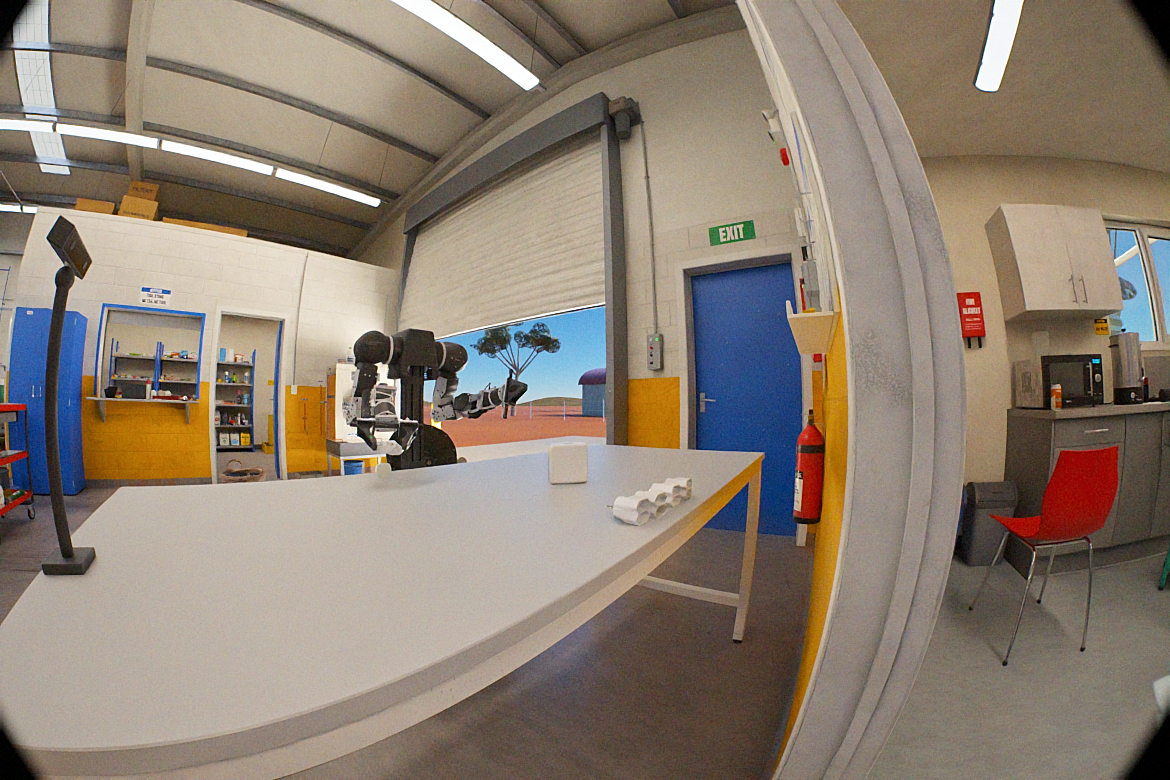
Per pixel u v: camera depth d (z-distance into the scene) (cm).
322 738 13.2
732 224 248.3
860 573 36.7
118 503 28.7
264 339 588.5
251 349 565.2
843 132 38.4
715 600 127.6
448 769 60.5
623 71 308.4
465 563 38.6
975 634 72.7
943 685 58.7
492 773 61.5
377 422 79.5
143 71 119.2
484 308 375.9
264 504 48.8
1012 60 51.5
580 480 84.5
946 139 132.1
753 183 237.5
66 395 122.8
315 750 12.4
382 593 29.2
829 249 53.9
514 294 350.7
